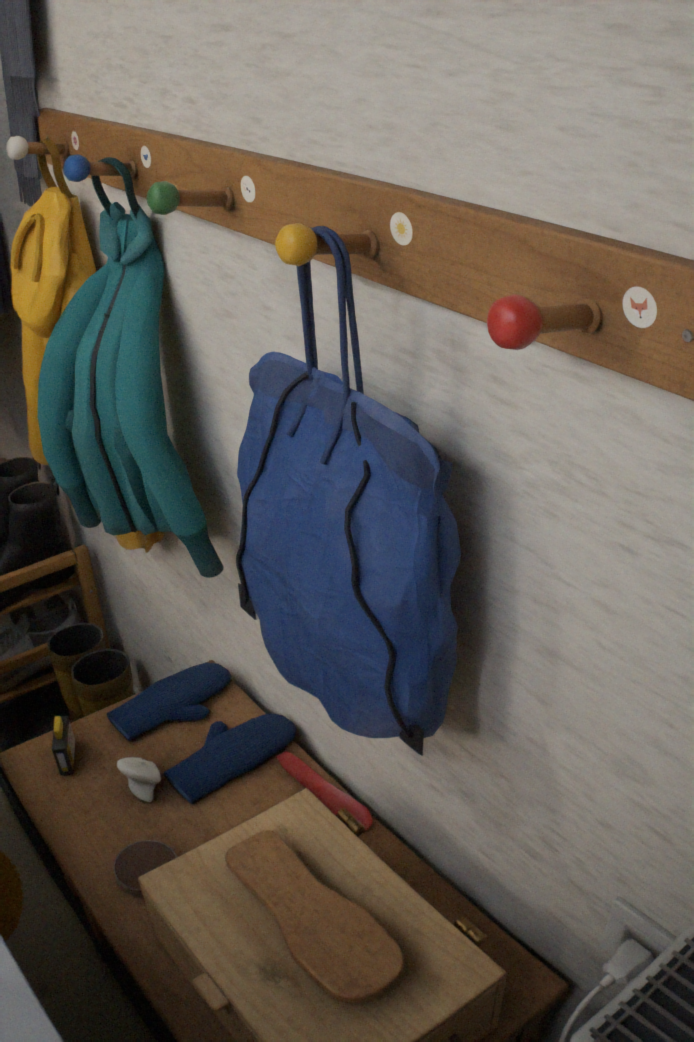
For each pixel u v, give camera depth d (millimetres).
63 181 1214
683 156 502
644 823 652
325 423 749
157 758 1087
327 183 760
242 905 760
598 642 654
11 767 1066
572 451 633
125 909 867
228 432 1073
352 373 833
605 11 519
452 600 794
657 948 653
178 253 1062
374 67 702
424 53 654
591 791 697
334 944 683
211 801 1019
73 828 975
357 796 1059
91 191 1238
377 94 708
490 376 685
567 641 682
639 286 531
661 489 574
